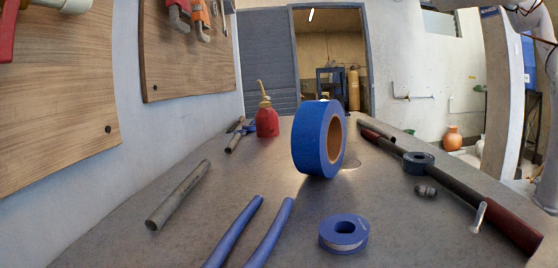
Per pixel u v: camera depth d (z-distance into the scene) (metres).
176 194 0.295
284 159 0.474
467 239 0.136
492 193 0.185
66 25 0.169
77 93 0.208
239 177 0.396
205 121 0.735
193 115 0.642
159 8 0.407
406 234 0.181
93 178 0.249
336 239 0.182
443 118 2.389
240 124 1.009
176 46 0.504
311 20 4.978
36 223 0.127
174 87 0.499
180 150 0.547
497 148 0.996
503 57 0.818
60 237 0.159
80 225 0.202
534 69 0.999
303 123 0.316
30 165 0.126
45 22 0.131
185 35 0.552
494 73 0.958
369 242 0.185
